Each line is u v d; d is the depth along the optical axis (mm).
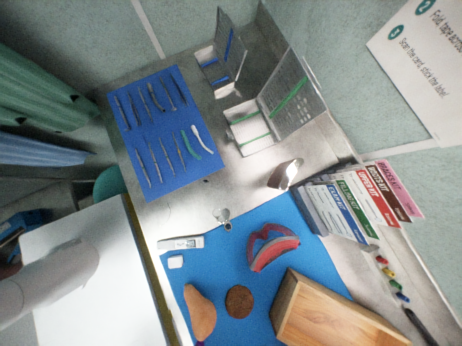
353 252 325
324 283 317
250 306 305
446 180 237
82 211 415
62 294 326
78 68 376
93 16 303
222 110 382
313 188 287
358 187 263
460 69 181
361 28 253
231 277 320
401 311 306
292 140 366
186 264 327
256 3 419
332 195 248
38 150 499
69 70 372
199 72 400
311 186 290
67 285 326
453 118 202
